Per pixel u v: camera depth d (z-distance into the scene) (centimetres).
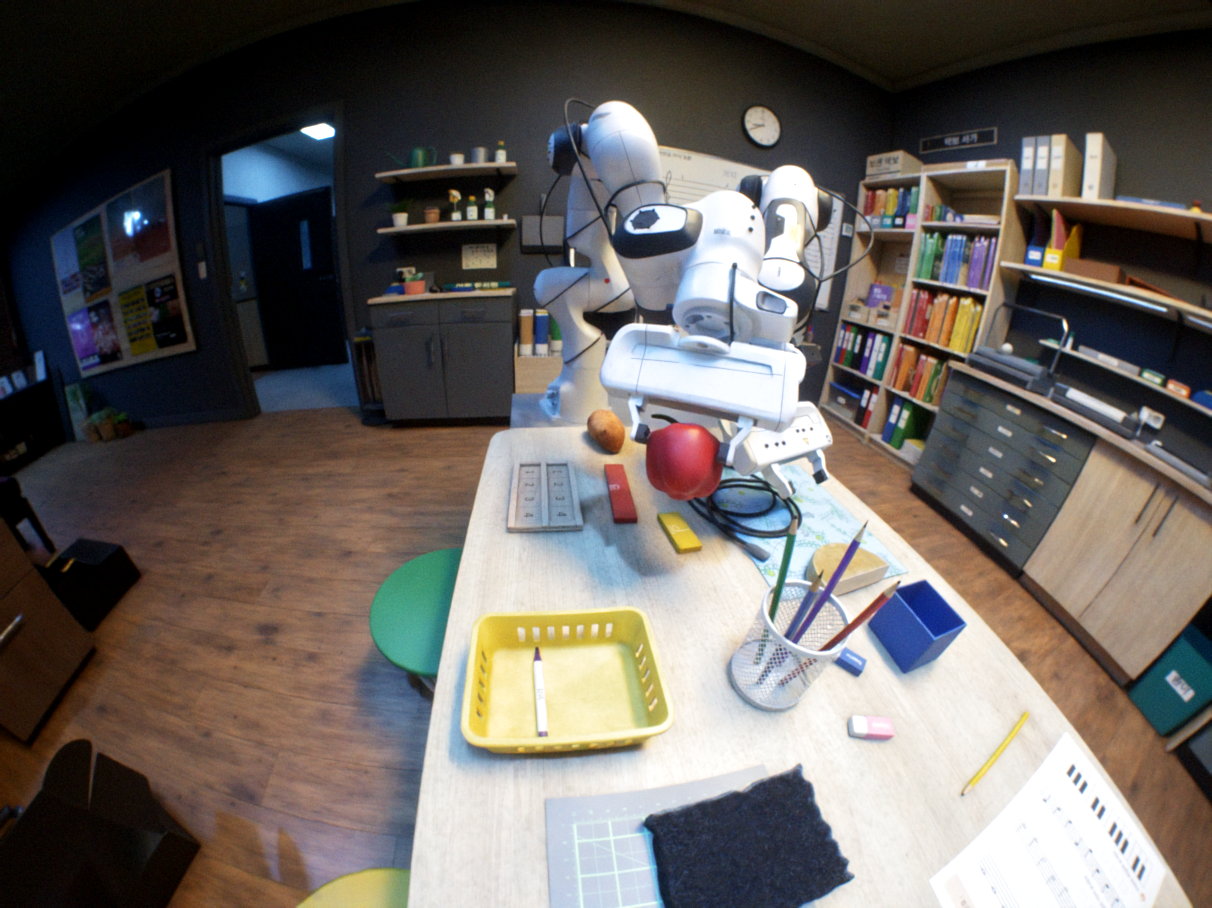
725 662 32.4
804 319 43.4
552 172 181.5
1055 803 10.4
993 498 112.7
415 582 69.1
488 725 26.3
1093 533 63.8
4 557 30.0
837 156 176.8
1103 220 52.8
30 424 144.6
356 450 188.7
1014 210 91.5
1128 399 62.5
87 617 60.1
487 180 180.0
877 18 87.6
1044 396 96.9
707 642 34.7
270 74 117.3
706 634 35.6
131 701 50.5
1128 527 49.5
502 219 192.9
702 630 36.1
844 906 11.8
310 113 138.3
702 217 34.6
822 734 24.5
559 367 201.4
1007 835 10.8
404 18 117.8
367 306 207.7
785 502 56.1
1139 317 50.5
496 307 183.4
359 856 42.2
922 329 168.1
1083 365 84.0
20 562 34.8
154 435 203.8
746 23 129.3
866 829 16.3
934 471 148.2
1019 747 16.7
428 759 23.3
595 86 155.5
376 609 62.0
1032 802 11.8
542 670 30.8
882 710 25.2
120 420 207.0
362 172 165.8
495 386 204.7
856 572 38.2
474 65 142.0
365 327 201.8
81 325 154.4
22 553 35.8
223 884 27.5
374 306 174.4
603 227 71.2
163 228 145.4
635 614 32.6
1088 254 67.8
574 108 162.1
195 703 58.5
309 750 58.8
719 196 34.8
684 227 34.0
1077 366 87.4
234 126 128.8
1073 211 63.8
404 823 50.2
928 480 152.2
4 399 111.5
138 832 20.4
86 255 130.0
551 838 18.7
